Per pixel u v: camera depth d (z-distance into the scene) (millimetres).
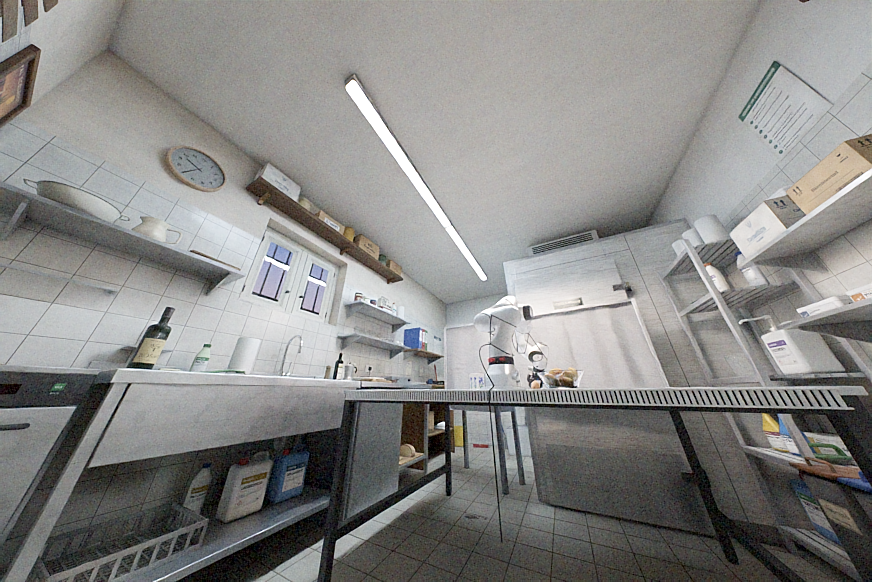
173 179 1480
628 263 2158
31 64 871
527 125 1725
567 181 2184
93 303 1128
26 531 897
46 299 1023
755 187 1405
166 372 904
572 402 729
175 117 1550
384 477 1816
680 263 1722
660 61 1392
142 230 1200
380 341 2600
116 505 1079
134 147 1354
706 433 1562
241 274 1491
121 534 1014
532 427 2039
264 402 1184
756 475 1371
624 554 1230
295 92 1532
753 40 1251
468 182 2192
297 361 1965
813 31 1015
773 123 1237
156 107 1474
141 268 1287
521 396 808
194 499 1191
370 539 1360
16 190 877
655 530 1442
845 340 1109
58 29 908
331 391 1540
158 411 871
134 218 1299
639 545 1302
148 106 1441
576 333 1946
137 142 1369
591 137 1807
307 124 1715
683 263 1722
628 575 1089
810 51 1038
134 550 826
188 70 1427
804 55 1061
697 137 1757
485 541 1340
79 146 1181
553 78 1466
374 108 1586
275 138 1809
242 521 1173
